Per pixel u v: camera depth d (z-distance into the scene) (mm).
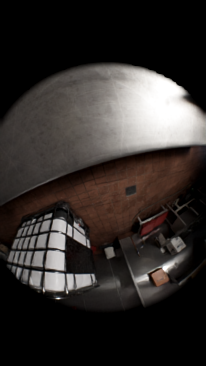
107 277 1854
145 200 1641
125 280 1669
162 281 878
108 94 54
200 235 1337
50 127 61
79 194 1185
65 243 726
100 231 1903
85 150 85
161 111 70
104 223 1735
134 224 2044
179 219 1515
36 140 63
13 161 63
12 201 918
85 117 65
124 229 2147
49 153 75
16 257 478
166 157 1175
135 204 1622
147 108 67
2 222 1060
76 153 84
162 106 66
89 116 65
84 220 1533
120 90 52
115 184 1237
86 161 92
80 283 544
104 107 62
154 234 2020
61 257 578
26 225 880
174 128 86
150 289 891
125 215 1751
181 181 1682
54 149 75
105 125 74
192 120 78
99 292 1431
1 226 1111
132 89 52
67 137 72
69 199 1190
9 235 1365
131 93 55
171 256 1347
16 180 76
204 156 1451
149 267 1346
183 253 1252
